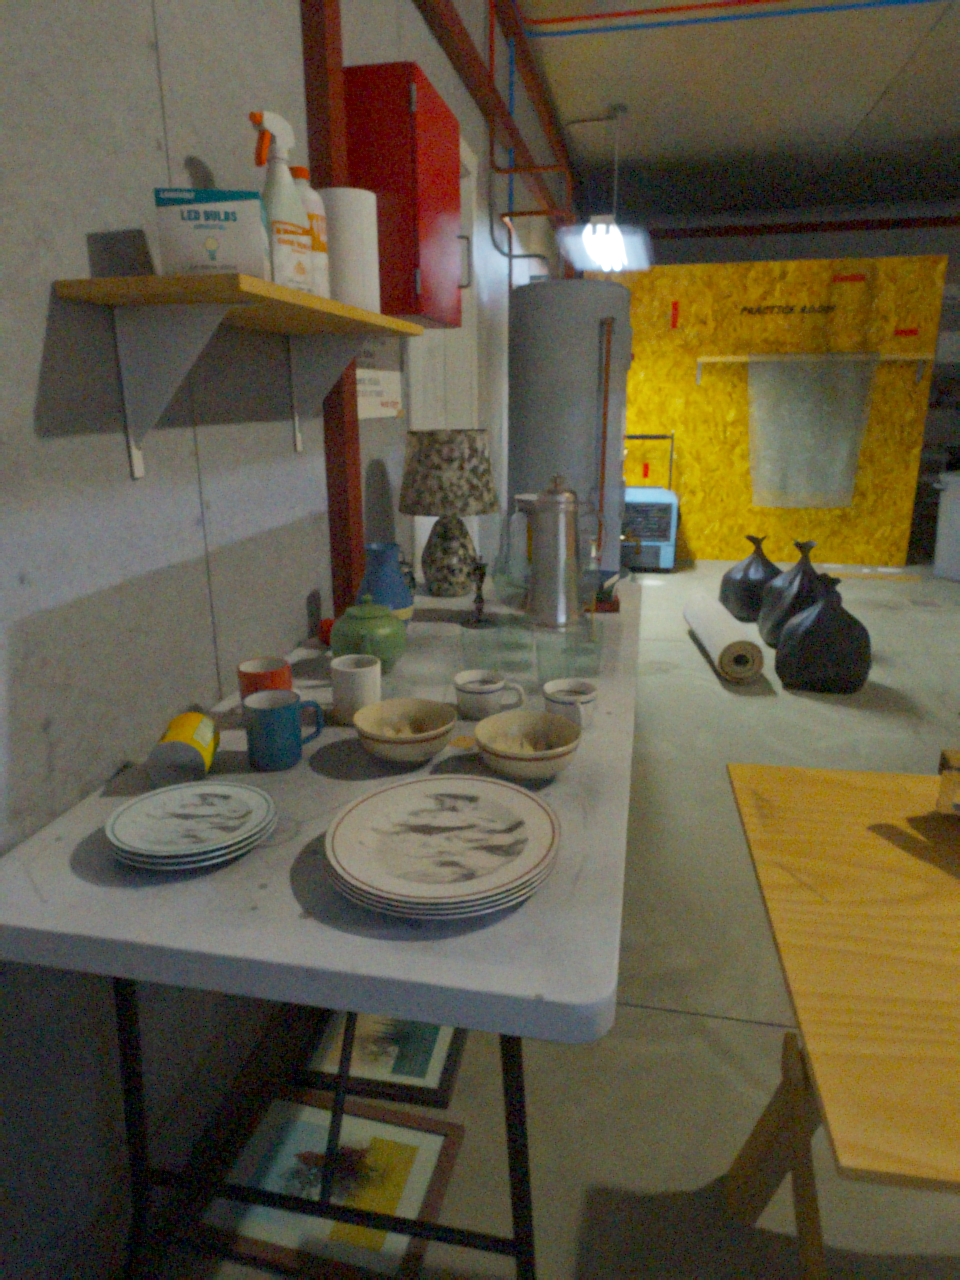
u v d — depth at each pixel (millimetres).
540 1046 1645
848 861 868
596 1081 1560
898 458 5974
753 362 5996
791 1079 1180
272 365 1567
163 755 1079
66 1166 1098
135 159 1132
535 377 3354
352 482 1877
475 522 3421
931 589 5435
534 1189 1349
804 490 6164
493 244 3458
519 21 3685
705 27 4014
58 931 816
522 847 892
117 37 1082
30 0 933
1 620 938
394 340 2276
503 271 3819
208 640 1388
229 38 1355
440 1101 1499
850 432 5992
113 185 1090
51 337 992
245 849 924
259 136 1244
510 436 3552
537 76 4178
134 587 1179
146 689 1221
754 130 5592
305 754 1213
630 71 4555
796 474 6144
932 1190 520
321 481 1830
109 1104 1184
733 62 4441
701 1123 1469
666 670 3878
